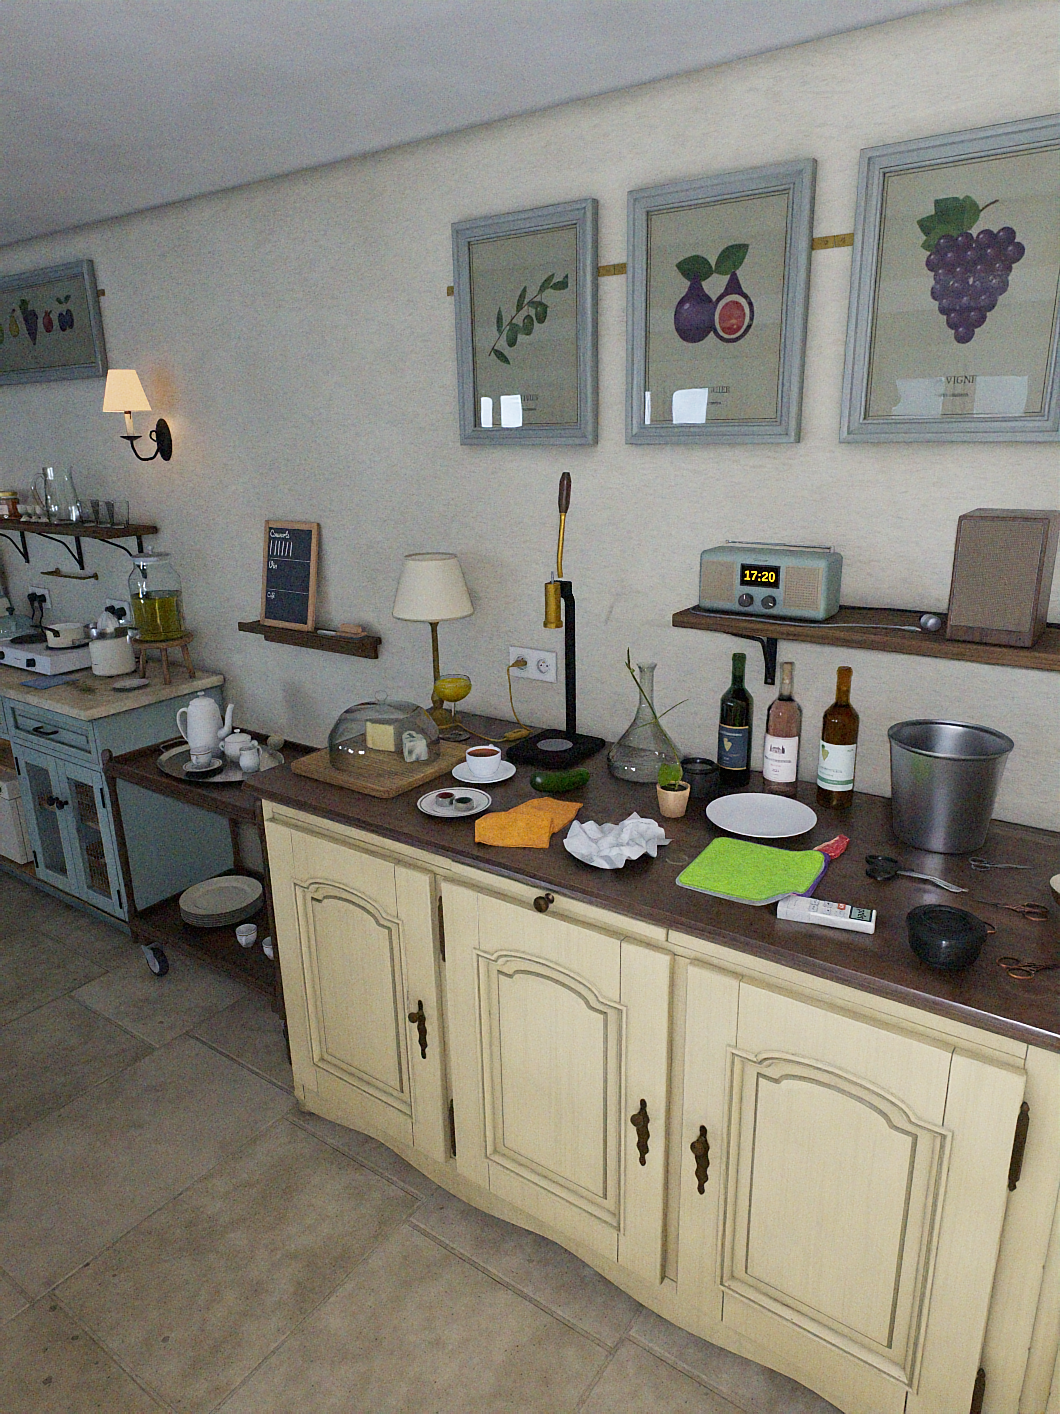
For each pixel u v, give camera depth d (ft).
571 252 6.978
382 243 8.032
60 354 11.199
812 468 6.381
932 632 5.587
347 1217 6.966
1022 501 5.693
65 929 11.111
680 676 7.391
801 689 6.828
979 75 5.285
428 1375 5.792
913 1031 4.446
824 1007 4.637
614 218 6.758
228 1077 8.504
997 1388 4.666
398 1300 6.295
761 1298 5.340
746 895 5.174
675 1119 5.466
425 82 6.284
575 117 6.738
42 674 11.117
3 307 11.666
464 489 8.184
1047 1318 4.371
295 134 7.330
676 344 6.681
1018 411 5.551
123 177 8.454
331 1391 5.708
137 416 10.684
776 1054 4.828
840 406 6.173
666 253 6.557
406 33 5.500
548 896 5.555
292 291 8.788
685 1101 5.286
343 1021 7.089
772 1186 5.093
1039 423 5.481
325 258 8.449
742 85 6.028
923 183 5.541
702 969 4.990
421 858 6.195
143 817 10.446
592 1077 5.688
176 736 10.637
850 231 5.873
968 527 5.147
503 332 7.500
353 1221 6.929
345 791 6.846
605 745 7.715
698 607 6.489
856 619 5.994
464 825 6.219
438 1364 5.859
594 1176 5.899
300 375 9.003
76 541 12.073
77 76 6.055
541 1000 5.779
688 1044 5.169
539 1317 6.155
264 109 6.747
